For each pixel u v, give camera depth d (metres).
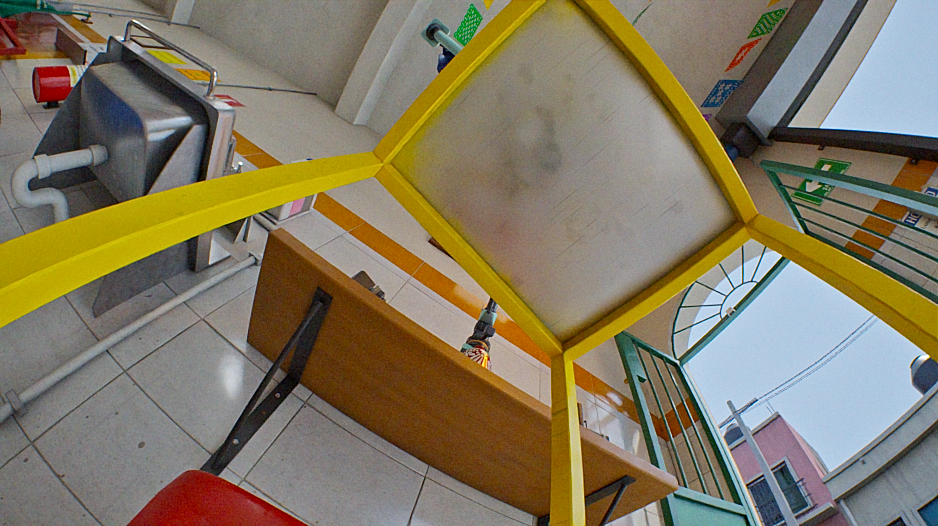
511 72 0.347
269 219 0.946
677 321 1.782
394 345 0.505
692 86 1.875
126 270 0.451
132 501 0.279
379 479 0.557
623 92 0.327
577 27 0.307
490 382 0.500
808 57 1.221
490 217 0.429
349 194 1.422
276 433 0.512
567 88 0.341
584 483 0.562
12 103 0.475
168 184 0.460
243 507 0.167
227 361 0.553
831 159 1.044
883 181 0.729
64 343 0.341
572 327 0.469
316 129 1.851
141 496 0.293
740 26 1.572
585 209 0.396
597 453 0.517
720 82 1.645
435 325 1.041
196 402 0.456
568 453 0.301
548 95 0.349
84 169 0.542
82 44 0.950
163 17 2.135
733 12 1.543
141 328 0.471
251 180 0.209
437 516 0.553
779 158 1.443
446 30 0.688
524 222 0.421
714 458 0.976
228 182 0.190
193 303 0.590
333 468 0.525
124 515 0.258
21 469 0.185
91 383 0.342
